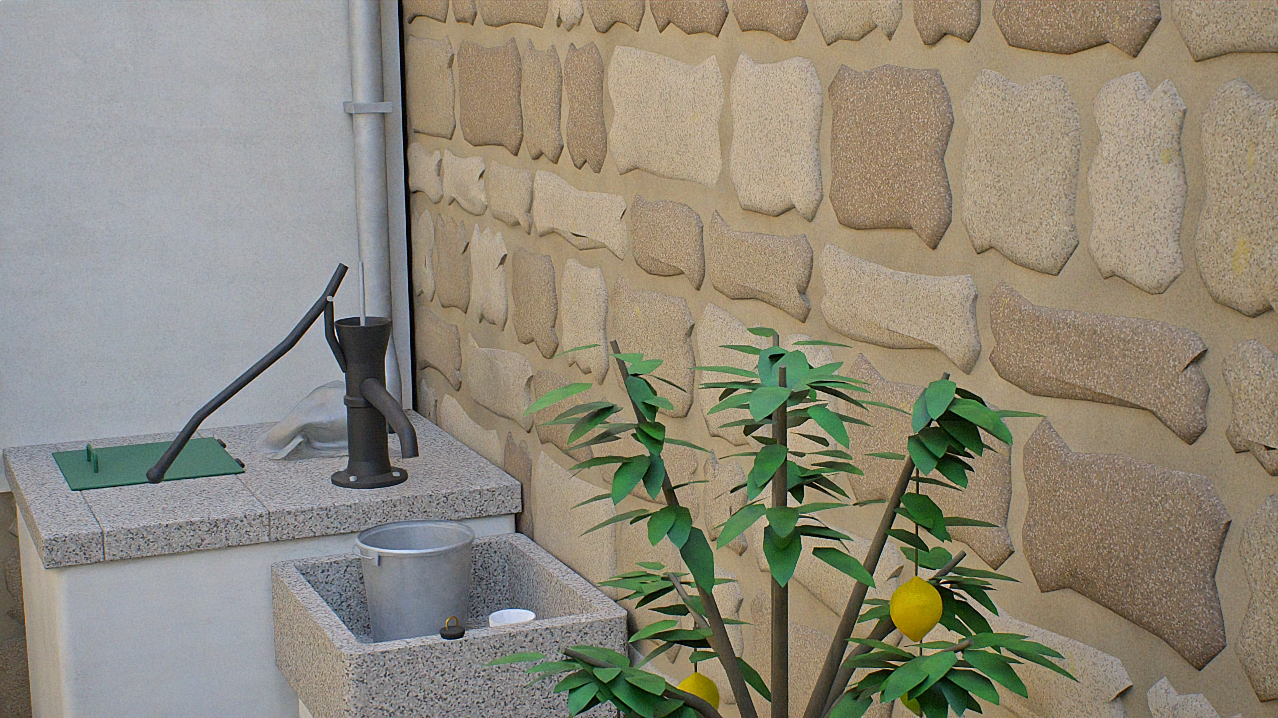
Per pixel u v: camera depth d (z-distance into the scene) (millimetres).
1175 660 2277
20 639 4888
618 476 2137
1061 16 2355
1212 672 2216
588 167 3882
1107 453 2366
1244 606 2156
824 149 2966
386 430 4195
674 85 3439
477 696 3699
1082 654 2432
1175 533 2236
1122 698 2379
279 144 4919
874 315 2839
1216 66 2124
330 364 5061
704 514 3497
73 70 4704
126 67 4749
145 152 4799
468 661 3680
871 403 2119
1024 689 1954
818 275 3018
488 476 4428
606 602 3871
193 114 4827
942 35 2623
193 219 4869
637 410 2170
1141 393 2271
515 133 4235
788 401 2007
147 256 4841
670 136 3476
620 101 3669
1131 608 2333
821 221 2994
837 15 2871
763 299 3184
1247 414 2104
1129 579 2326
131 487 4377
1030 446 2505
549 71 4005
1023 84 2465
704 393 3425
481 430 4669
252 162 4901
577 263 3975
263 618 4219
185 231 4866
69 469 4522
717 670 3468
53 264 4759
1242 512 2146
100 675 4105
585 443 2182
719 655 2295
